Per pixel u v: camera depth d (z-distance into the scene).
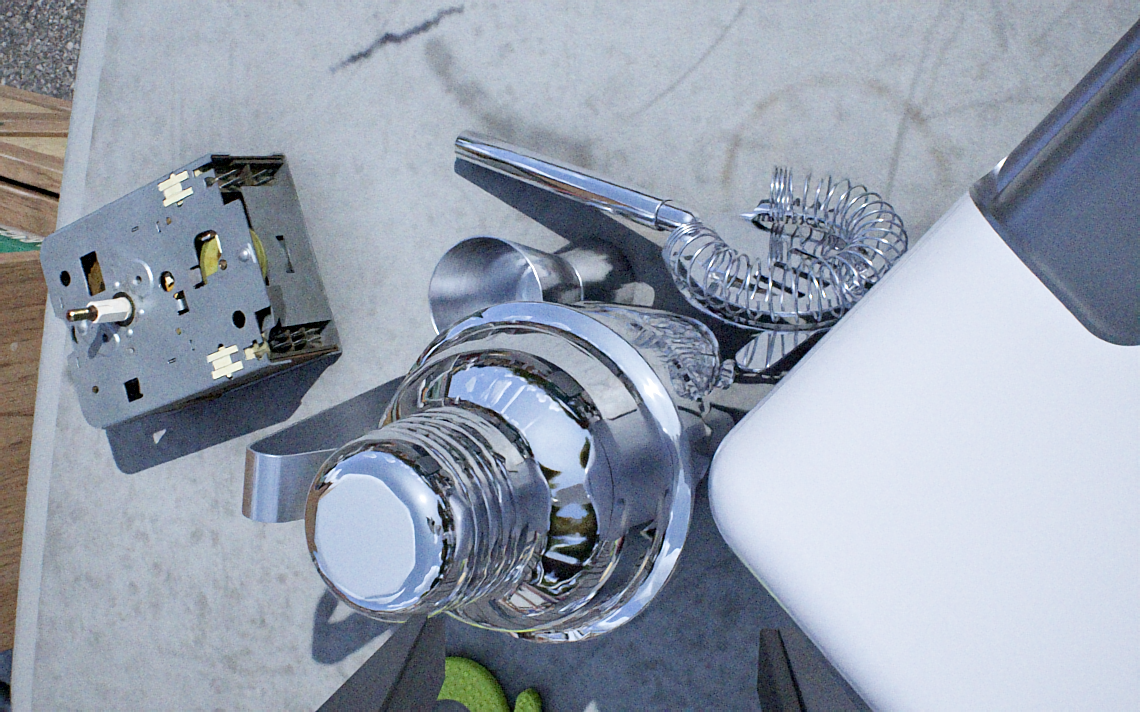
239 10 0.614
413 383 0.374
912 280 0.290
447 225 0.577
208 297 0.573
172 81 0.635
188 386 0.583
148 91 0.642
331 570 0.330
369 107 0.588
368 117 0.589
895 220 0.496
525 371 0.360
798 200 0.511
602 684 0.566
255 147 0.617
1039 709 0.280
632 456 0.361
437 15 0.570
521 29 0.553
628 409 0.367
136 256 0.589
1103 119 0.273
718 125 0.521
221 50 0.620
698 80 0.523
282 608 0.636
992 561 0.282
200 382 0.580
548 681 0.577
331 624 0.624
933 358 0.284
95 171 0.661
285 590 0.634
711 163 0.524
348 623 0.620
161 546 0.665
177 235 0.578
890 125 0.493
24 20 1.685
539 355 0.365
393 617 0.327
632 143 0.537
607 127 0.541
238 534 0.643
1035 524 0.277
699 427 0.385
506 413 0.354
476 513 0.325
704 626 0.544
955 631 0.287
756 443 0.307
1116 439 0.269
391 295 0.592
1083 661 0.275
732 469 0.310
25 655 0.719
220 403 0.640
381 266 0.593
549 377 0.359
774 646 0.154
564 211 0.553
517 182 0.561
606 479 0.354
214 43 0.622
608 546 0.357
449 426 0.340
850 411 0.293
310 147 0.604
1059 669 0.278
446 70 0.570
